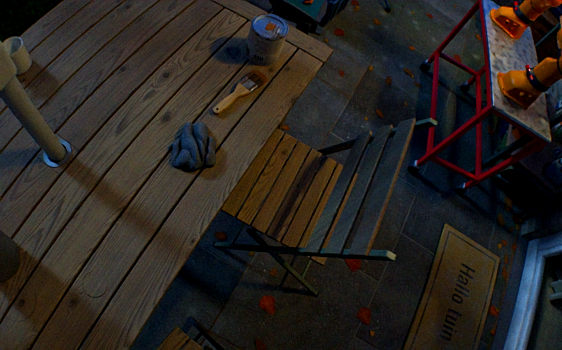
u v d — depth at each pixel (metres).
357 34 2.262
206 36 1.029
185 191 0.856
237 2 1.115
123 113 0.873
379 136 1.059
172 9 1.040
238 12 1.098
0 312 0.622
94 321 0.684
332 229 1.199
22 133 0.779
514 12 1.485
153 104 0.904
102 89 0.882
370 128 1.985
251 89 0.975
